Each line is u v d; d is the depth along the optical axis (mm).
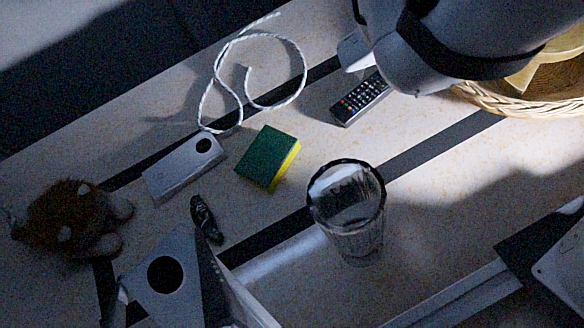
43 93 1255
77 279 621
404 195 552
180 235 309
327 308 505
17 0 1012
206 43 1253
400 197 552
